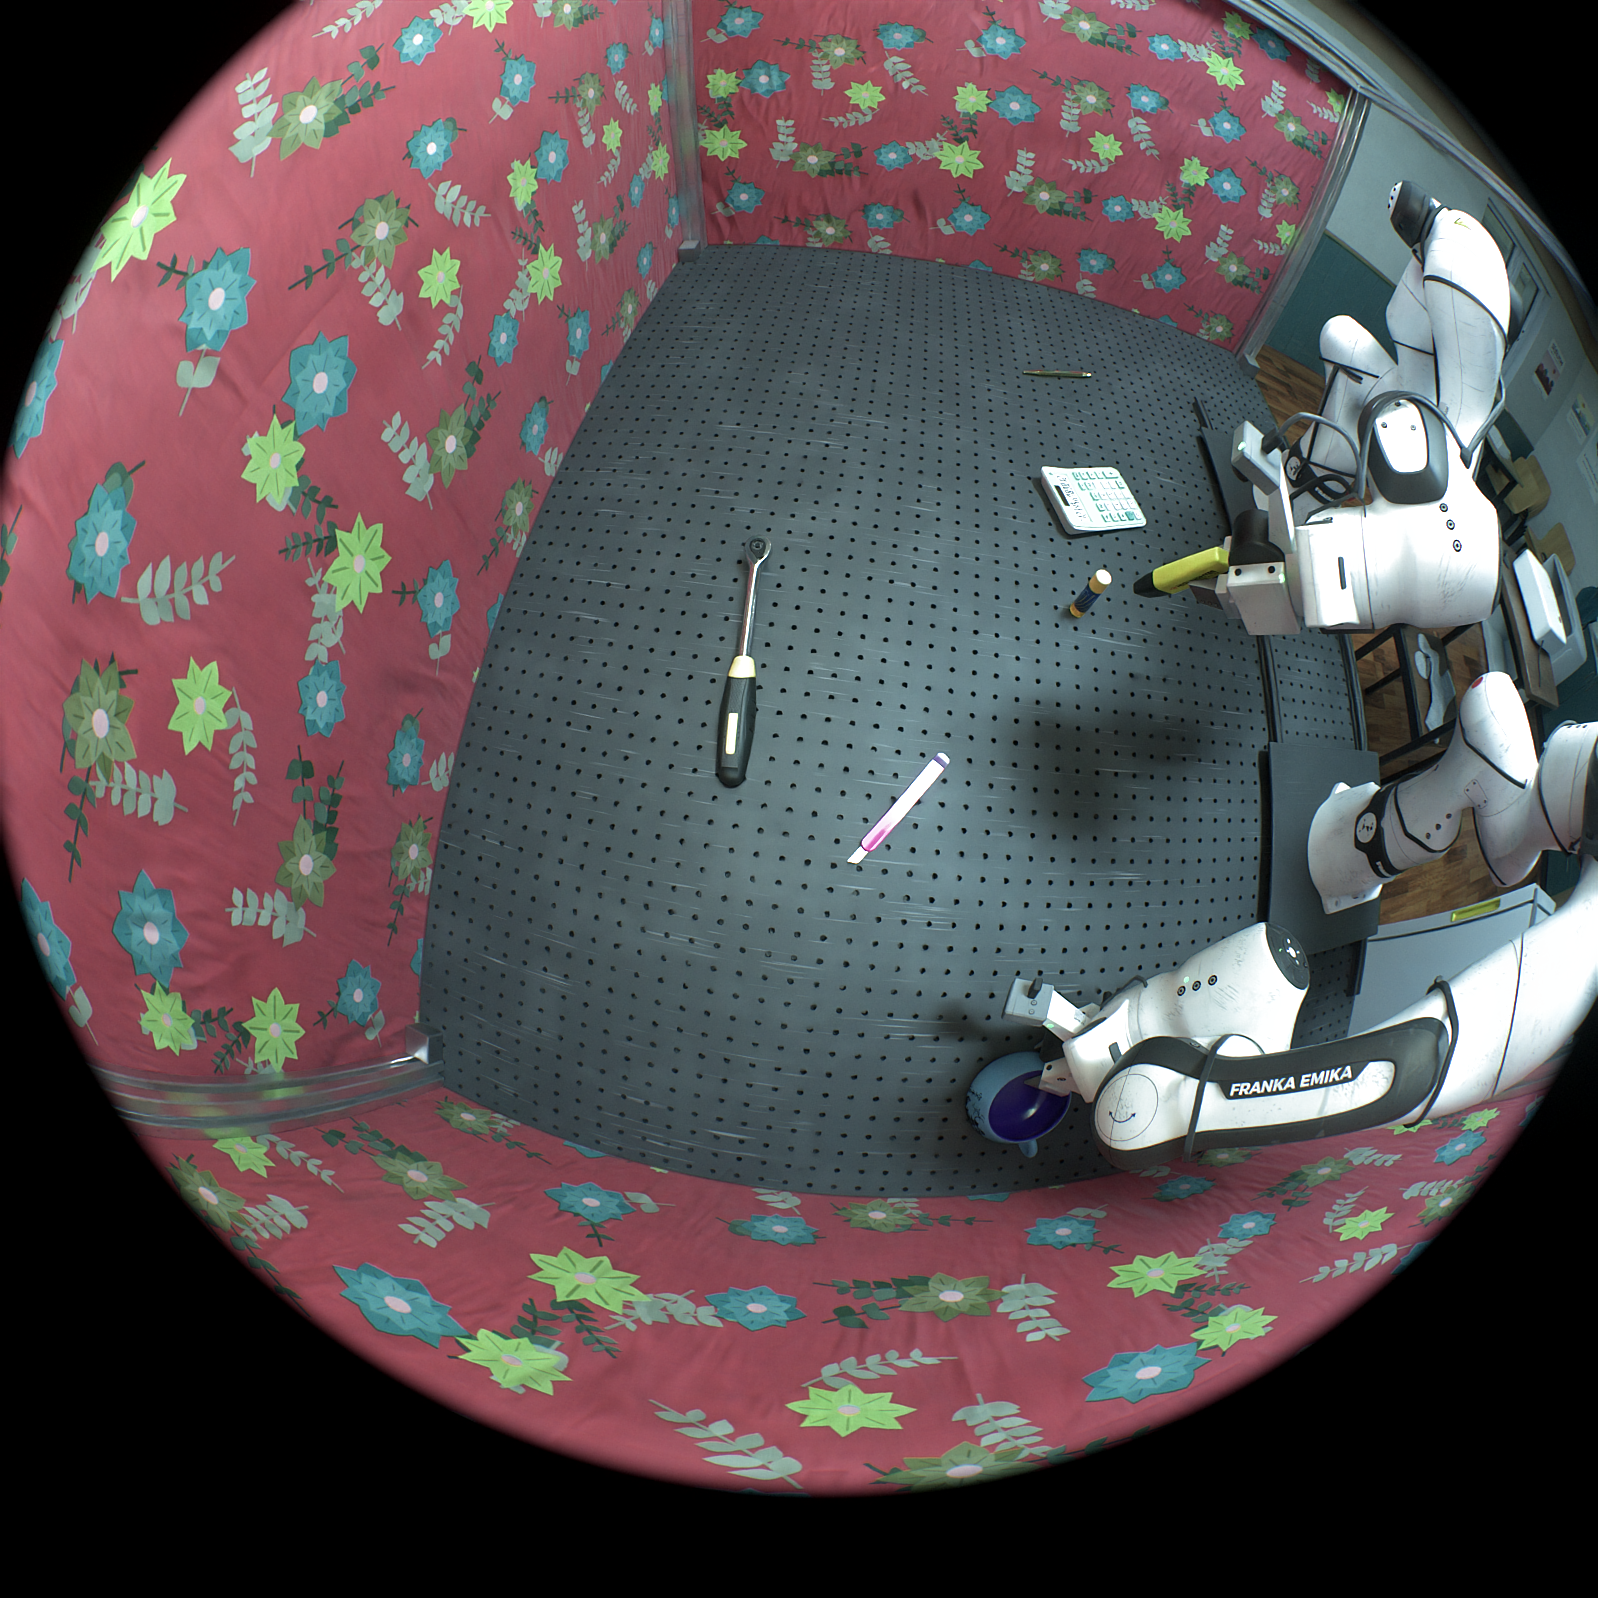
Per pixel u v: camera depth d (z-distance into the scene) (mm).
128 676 138
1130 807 606
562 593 689
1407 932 816
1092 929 552
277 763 306
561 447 758
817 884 571
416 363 407
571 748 615
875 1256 293
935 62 574
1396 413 227
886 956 543
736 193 901
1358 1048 138
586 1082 467
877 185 861
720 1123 460
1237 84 376
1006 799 610
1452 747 321
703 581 699
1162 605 712
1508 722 229
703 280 964
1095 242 874
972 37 503
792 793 607
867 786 612
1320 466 610
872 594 699
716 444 785
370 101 155
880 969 538
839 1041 505
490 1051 467
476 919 530
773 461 774
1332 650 700
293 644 324
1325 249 1505
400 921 468
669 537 723
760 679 654
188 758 201
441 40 163
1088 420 842
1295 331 2090
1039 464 794
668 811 594
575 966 521
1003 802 608
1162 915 555
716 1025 507
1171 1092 222
